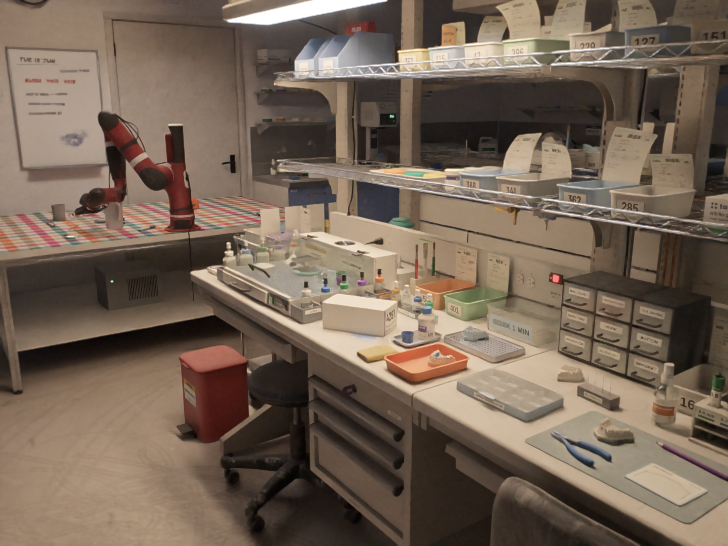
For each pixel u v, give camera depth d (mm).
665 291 1618
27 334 3733
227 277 2424
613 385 1585
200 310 4162
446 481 1752
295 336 1983
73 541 2336
